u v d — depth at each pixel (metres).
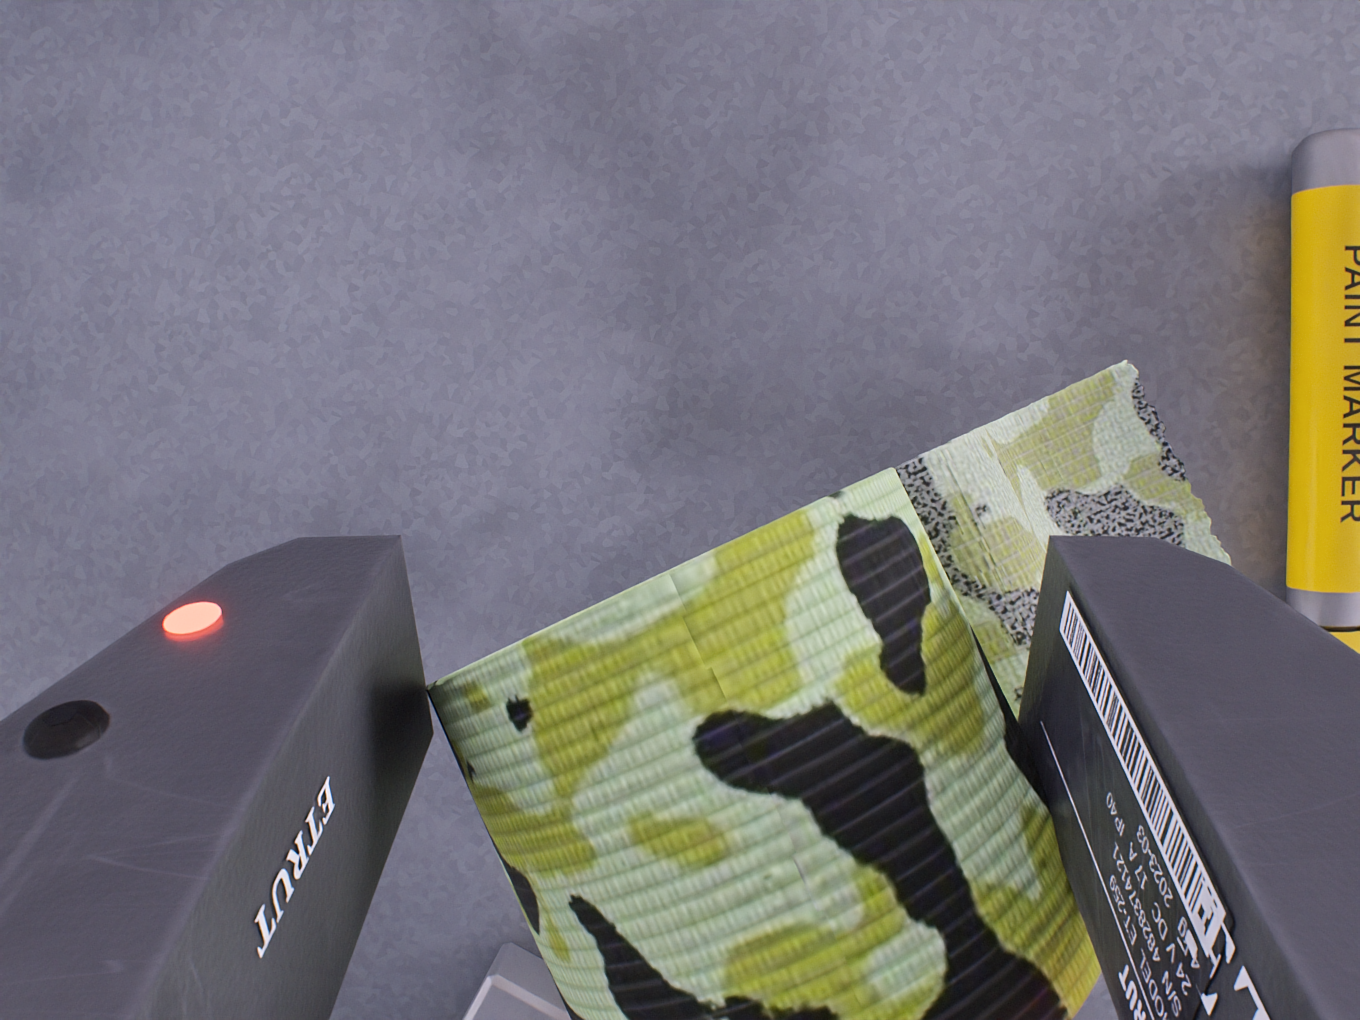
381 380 0.227
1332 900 0.059
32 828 0.065
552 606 0.229
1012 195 0.217
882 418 0.222
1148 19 0.213
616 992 0.087
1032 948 0.086
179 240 0.227
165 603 0.234
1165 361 0.218
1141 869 0.075
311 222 0.226
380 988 0.238
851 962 0.081
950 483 0.118
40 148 0.228
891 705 0.086
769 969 0.081
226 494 0.231
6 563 0.235
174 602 0.089
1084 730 0.087
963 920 0.084
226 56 0.224
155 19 0.224
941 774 0.087
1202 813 0.066
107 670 0.081
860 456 0.223
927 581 0.095
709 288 0.222
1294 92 0.213
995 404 0.221
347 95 0.223
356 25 0.222
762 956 0.081
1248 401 0.218
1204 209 0.215
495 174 0.223
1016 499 0.125
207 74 0.224
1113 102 0.215
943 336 0.220
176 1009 0.057
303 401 0.229
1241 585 0.089
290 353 0.228
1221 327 0.217
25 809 0.067
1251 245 0.215
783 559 0.085
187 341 0.229
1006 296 0.219
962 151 0.217
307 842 0.077
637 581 0.227
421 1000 0.237
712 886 0.082
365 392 0.228
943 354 0.220
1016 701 0.117
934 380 0.221
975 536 0.117
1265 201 0.215
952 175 0.218
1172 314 0.217
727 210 0.221
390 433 0.228
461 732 0.094
